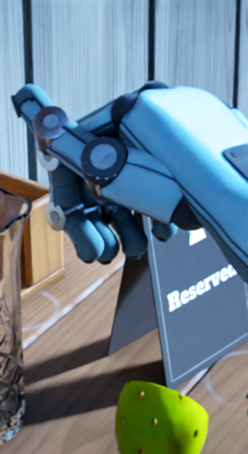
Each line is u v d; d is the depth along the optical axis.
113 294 0.849
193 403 0.624
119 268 0.892
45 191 0.843
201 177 0.480
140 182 0.490
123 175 0.494
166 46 1.538
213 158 0.484
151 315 0.788
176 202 0.488
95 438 0.686
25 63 1.245
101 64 1.400
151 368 0.758
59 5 1.279
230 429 0.694
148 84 0.524
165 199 0.488
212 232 0.481
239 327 0.778
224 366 0.759
